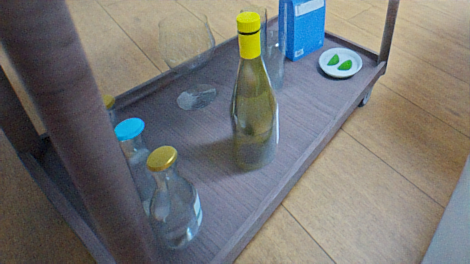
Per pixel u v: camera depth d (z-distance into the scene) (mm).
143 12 1145
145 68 879
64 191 454
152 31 1044
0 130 654
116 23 1060
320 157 692
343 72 778
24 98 735
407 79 983
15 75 795
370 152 720
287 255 517
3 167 587
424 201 630
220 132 580
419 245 555
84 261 477
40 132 661
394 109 856
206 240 421
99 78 822
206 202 465
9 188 556
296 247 529
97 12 1106
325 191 623
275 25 953
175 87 668
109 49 933
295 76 750
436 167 706
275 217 568
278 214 573
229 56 788
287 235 544
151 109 608
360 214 591
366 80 738
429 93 935
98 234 411
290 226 557
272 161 540
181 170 505
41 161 489
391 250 543
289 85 719
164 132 565
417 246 553
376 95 898
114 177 218
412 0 1568
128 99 613
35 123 679
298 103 671
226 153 542
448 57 1130
